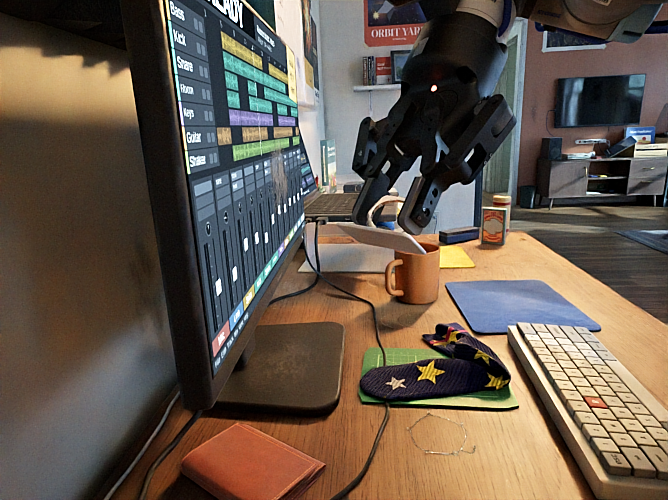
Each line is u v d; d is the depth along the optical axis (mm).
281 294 875
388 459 430
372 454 431
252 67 461
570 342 582
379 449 444
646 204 5381
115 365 478
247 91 439
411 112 351
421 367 559
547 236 4137
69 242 409
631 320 696
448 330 647
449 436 457
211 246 327
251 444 434
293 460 411
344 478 409
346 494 391
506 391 523
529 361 550
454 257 1053
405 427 474
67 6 371
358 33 2892
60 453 390
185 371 315
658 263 3252
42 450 369
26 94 361
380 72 2881
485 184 6995
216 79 347
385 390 527
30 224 362
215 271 334
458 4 345
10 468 336
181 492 402
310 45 2336
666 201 5173
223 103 363
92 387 438
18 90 353
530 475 402
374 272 972
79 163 426
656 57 5151
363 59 2909
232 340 371
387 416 487
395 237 303
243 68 426
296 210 728
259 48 494
